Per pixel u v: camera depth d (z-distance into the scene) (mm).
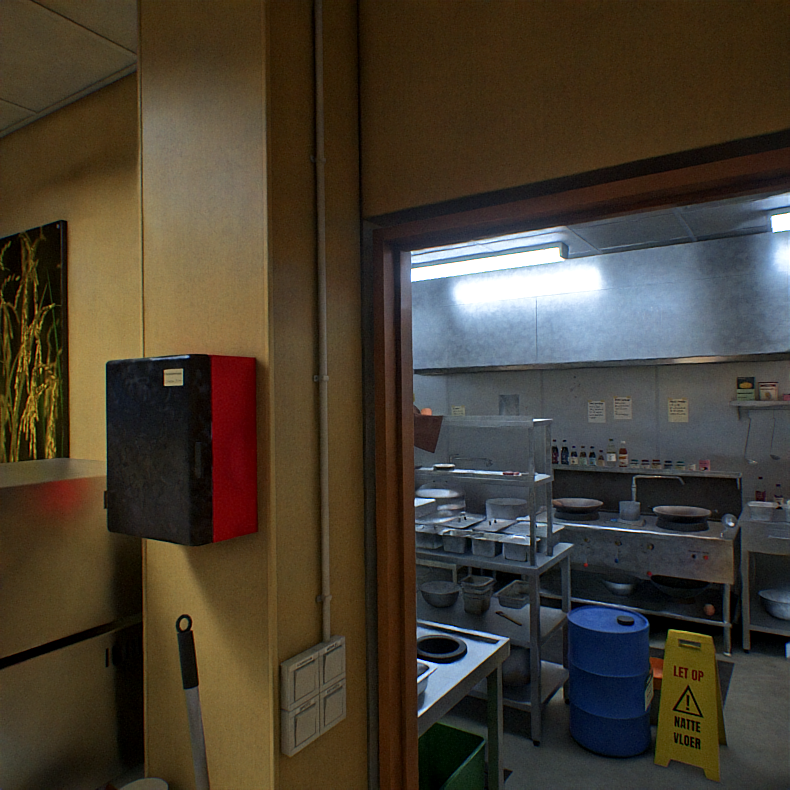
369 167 1394
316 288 1275
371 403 1430
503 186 1218
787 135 988
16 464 1616
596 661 3002
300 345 1231
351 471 1364
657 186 1063
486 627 3307
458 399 6208
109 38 1706
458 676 1843
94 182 1985
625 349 4258
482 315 4844
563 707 3479
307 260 1253
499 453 5967
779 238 3783
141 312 1357
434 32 1302
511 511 5348
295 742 1162
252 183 1175
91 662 1323
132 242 1876
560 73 1155
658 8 1062
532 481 3074
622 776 2840
